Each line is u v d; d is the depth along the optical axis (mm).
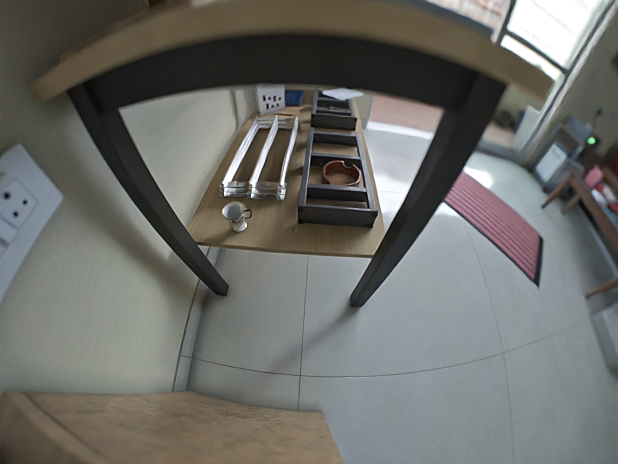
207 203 568
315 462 186
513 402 451
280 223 538
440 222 969
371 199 538
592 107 783
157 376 386
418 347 624
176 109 444
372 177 668
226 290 703
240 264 786
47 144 139
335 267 802
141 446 120
